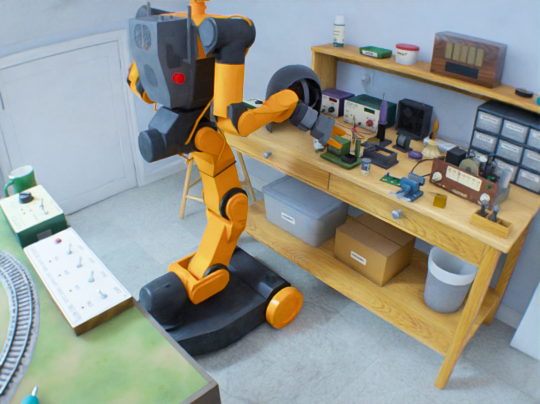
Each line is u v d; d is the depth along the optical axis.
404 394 1.679
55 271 0.920
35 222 1.030
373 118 1.921
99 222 2.736
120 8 2.390
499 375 1.726
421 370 1.780
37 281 0.931
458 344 1.535
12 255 1.007
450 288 1.709
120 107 2.786
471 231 1.300
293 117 1.546
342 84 2.233
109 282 0.897
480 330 1.961
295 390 1.710
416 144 1.850
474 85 1.534
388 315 1.803
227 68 1.246
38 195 1.145
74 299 0.847
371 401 1.657
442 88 1.831
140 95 1.602
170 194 3.044
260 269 2.074
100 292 0.843
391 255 1.883
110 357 0.762
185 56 1.305
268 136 1.897
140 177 3.113
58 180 2.663
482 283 1.370
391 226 2.064
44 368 0.726
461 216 1.364
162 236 2.616
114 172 2.958
